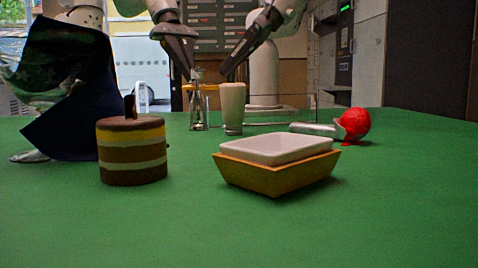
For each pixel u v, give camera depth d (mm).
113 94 566
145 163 413
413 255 241
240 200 357
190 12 3181
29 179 446
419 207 326
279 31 1032
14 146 670
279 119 981
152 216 321
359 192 372
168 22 852
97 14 1032
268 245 262
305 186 396
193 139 704
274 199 358
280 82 3582
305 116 1036
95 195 381
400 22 1808
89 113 558
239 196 369
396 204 335
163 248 260
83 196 378
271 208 334
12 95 1546
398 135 696
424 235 270
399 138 665
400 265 229
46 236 283
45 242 273
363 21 2087
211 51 3241
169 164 509
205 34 3218
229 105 716
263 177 352
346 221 300
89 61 661
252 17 1072
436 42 1831
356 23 2206
